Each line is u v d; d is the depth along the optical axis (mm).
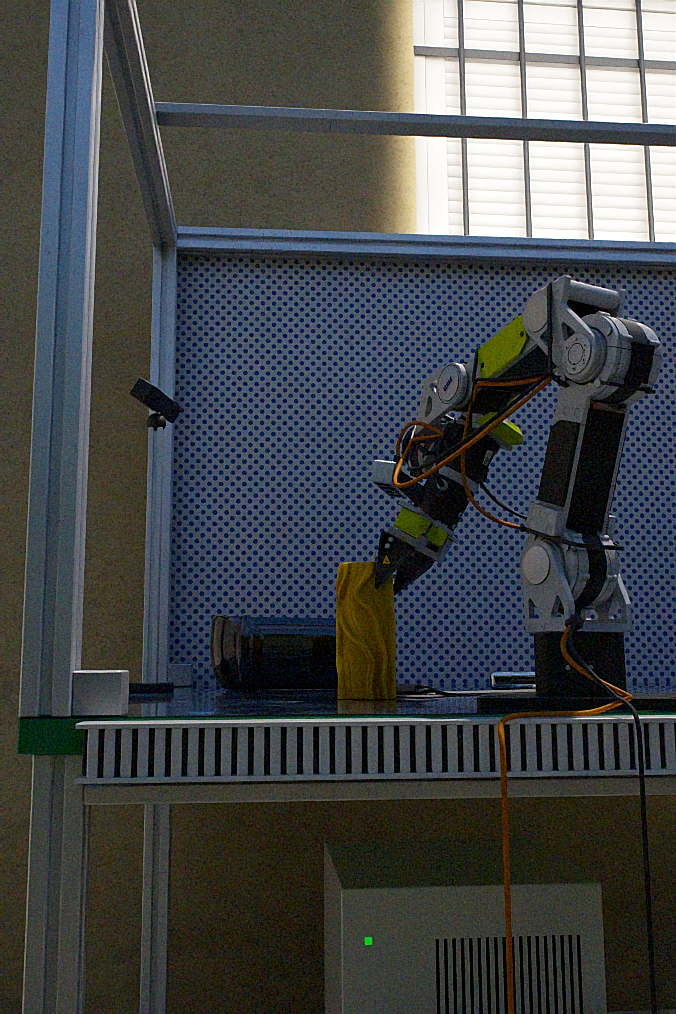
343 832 1694
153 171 1401
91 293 821
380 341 1706
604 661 840
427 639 1631
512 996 678
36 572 756
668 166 1991
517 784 772
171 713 786
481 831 1719
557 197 1954
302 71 1912
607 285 1760
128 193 1836
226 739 719
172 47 1891
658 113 2011
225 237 1679
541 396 1716
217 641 1321
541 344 904
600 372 847
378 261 1724
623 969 1708
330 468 1663
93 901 1634
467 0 2003
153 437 1342
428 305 1724
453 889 1119
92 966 1619
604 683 768
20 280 1788
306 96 1905
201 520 1630
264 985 1642
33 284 1789
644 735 749
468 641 1636
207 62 1894
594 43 2022
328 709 834
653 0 2039
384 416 1685
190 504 1632
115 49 1120
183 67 1887
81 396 781
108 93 1863
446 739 736
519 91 1982
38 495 765
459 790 767
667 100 2015
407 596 1639
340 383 1688
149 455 1337
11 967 1605
